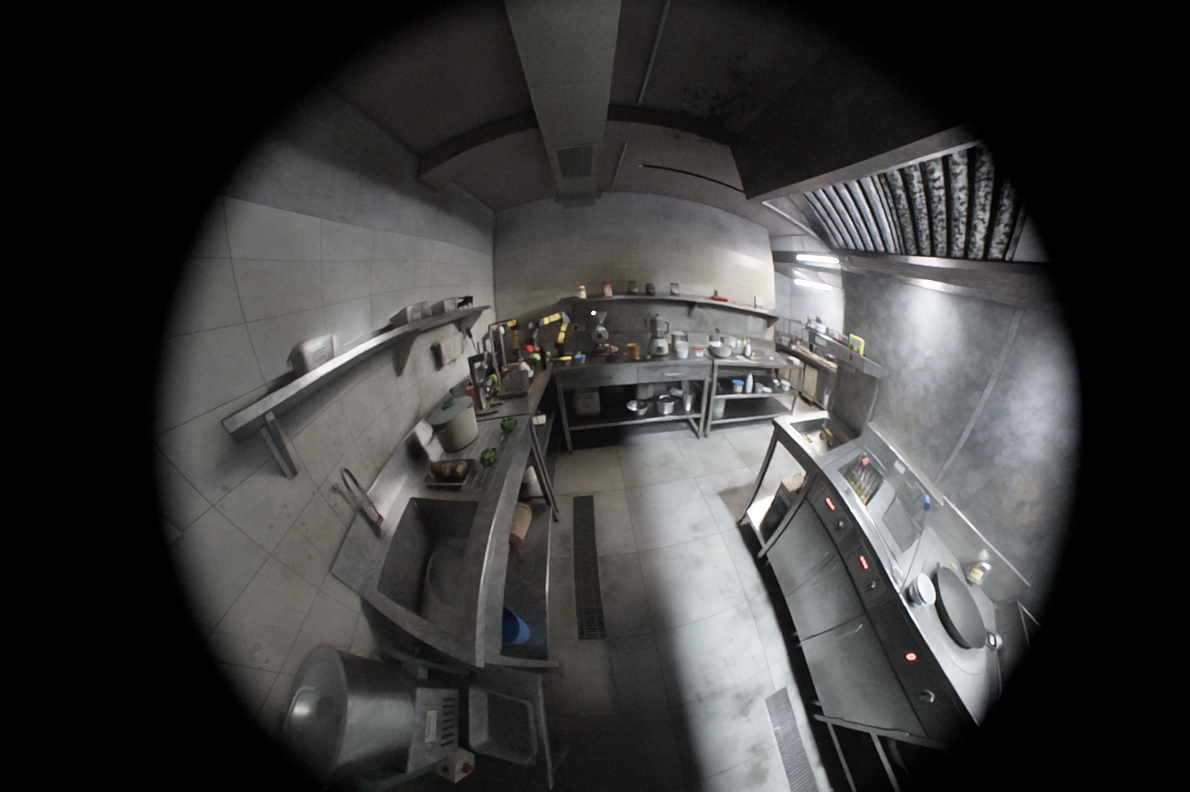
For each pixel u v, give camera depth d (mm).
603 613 988
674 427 2610
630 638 830
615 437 2507
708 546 1326
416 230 406
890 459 395
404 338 633
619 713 339
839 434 877
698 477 1910
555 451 2009
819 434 955
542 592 937
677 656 679
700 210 1537
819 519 626
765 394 2192
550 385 2553
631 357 1953
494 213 1291
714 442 2318
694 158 547
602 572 1242
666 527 1513
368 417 486
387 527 462
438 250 737
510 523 769
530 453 1259
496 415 1218
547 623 774
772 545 1026
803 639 376
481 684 245
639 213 1602
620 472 2041
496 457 842
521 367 1643
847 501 465
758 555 1122
